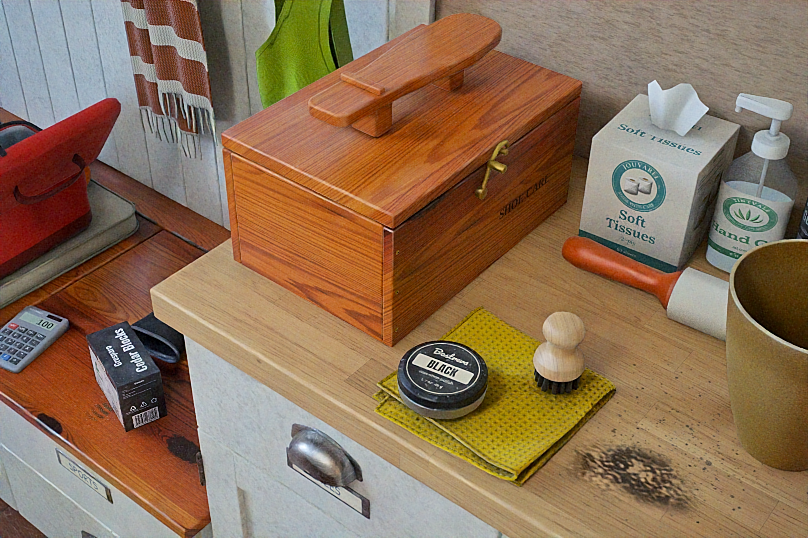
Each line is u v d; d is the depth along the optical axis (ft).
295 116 3.367
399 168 3.142
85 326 5.282
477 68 3.642
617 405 3.091
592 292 3.495
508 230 3.588
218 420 3.777
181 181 5.992
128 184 6.271
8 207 4.992
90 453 4.633
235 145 3.264
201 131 5.632
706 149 3.429
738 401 2.818
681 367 3.222
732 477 2.885
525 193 3.578
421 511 3.216
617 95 3.912
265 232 3.389
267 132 3.287
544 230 3.761
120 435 4.719
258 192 3.307
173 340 5.037
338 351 3.249
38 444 5.159
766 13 3.402
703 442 2.984
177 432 4.739
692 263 3.627
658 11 3.640
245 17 4.960
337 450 3.329
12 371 5.004
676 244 3.499
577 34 3.893
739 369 2.732
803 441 2.741
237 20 5.007
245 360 3.293
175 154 5.898
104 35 5.772
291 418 3.442
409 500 3.229
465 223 3.318
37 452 5.225
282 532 3.948
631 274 3.398
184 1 4.822
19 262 5.337
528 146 3.453
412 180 3.093
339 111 3.072
